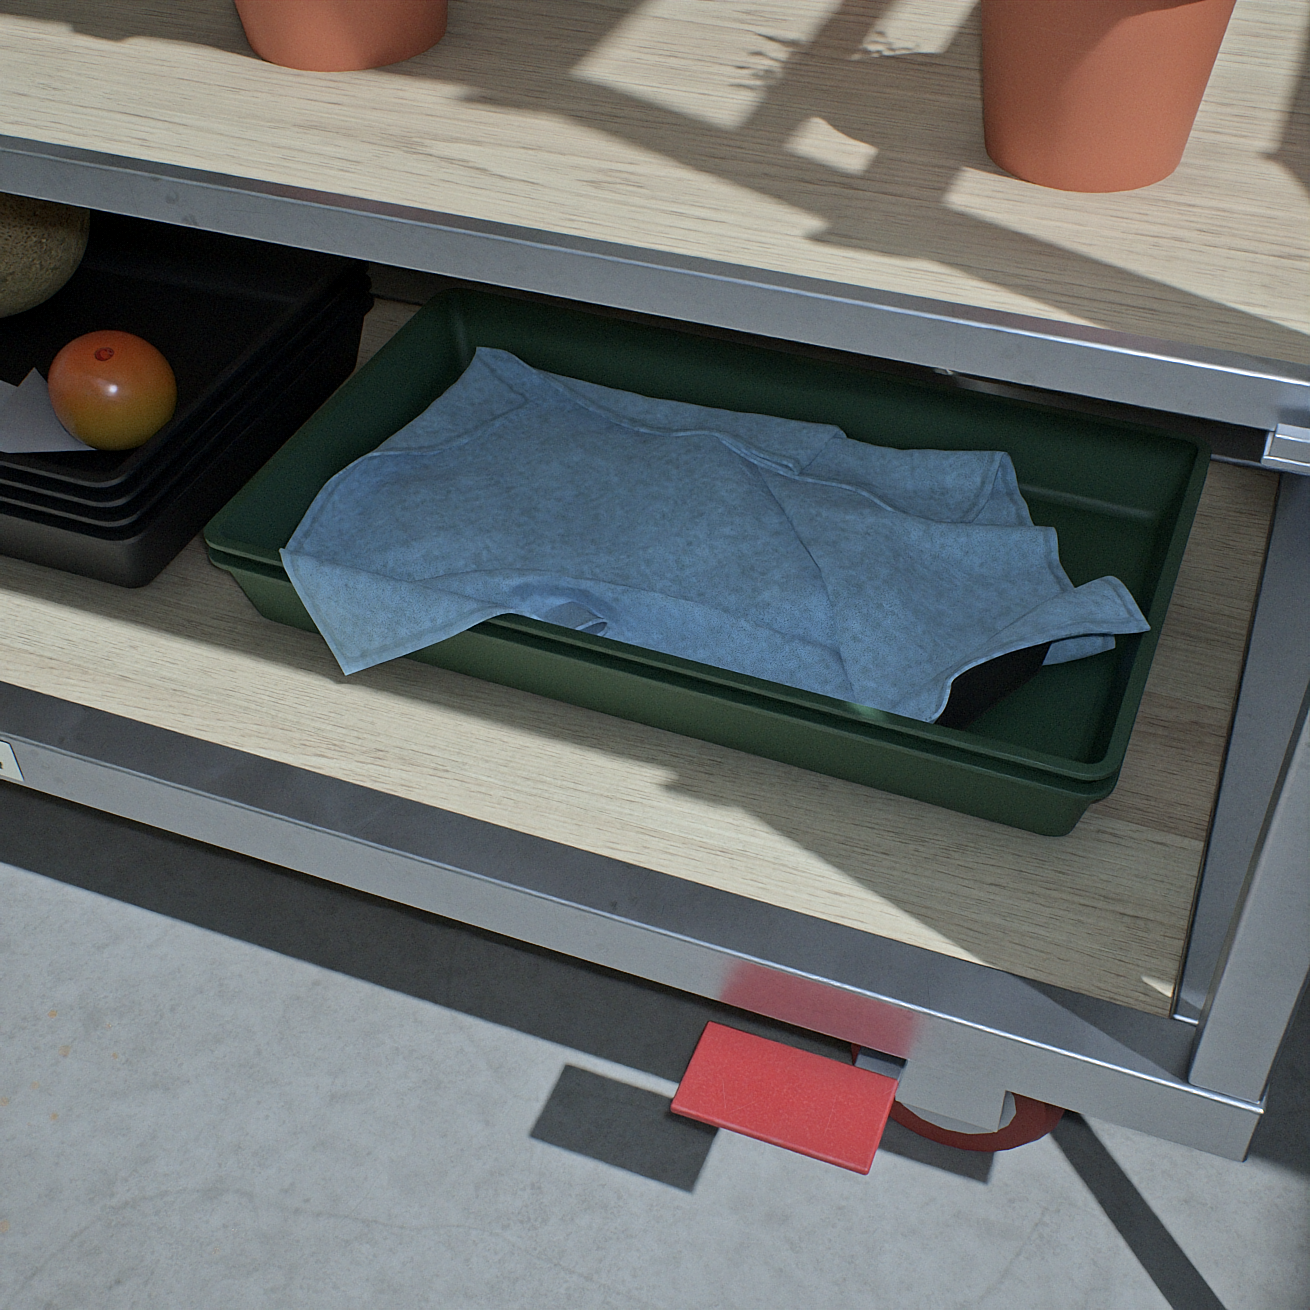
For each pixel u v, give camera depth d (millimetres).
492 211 679
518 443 1167
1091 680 983
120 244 1294
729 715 937
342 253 678
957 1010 828
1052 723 957
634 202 683
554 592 1021
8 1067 1055
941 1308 927
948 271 636
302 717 997
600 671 952
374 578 969
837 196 683
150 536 1060
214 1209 979
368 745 979
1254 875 695
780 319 621
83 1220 976
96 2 855
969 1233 960
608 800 943
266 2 766
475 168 708
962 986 839
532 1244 959
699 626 1003
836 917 878
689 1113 850
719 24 819
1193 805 932
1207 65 658
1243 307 613
